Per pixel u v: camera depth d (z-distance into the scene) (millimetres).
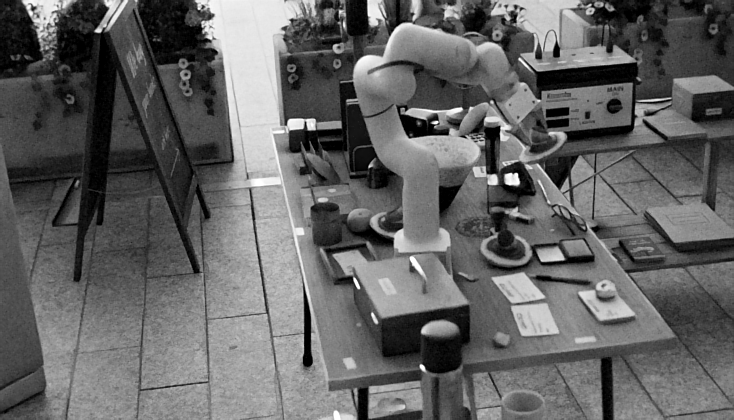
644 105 4020
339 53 5305
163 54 5434
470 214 2891
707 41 5553
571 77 3659
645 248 3955
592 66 3659
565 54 3794
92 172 4352
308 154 3088
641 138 3726
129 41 4285
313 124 3377
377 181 3070
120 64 4037
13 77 5193
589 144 3700
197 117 5321
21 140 5239
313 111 5393
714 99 3789
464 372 2253
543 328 2349
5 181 3381
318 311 2466
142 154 5350
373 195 3035
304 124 3384
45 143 5261
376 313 2276
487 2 5453
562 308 2425
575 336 2316
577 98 3692
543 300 2461
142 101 4233
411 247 2554
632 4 5529
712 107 3822
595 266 2595
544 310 2416
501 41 5387
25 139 5240
